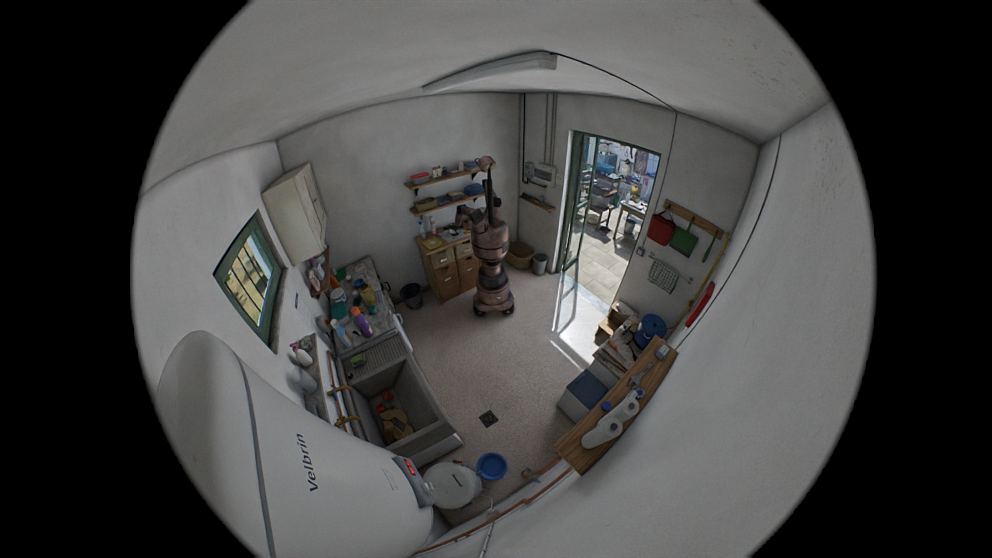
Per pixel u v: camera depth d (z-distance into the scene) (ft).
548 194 9.586
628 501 0.678
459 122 7.445
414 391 4.692
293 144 4.283
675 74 1.278
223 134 0.747
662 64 1.158
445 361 8.071
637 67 1.543
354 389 4.469
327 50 0.699
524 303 10.257
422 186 7.332
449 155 8.035
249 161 2.271
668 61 1.022
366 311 6.025
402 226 8.486
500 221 7.449
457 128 7.552
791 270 0.534
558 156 8.190
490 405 6.827
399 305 10.151
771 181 1.291
